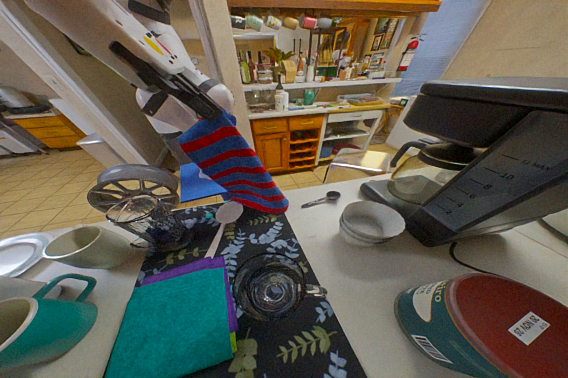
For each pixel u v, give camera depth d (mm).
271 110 1407
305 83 1592
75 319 231
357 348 224
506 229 335
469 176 251
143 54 164
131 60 169
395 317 250
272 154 1757
